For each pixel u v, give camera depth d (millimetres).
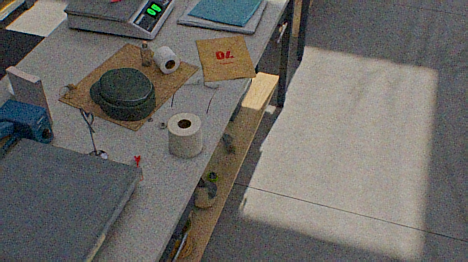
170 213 1526
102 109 1831
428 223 2625
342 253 2496
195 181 1621
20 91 1736
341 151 2985
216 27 2218
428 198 2740
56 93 1918
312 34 3849
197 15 2253
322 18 4008
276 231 2585
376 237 2563
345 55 3660
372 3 4173
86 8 2159
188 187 1598
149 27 2153
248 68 2027
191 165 1664
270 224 2616
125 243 1451
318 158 2944
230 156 2673
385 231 2588
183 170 1648
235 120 2869
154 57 1988
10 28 3888
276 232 2581
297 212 2670
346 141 3043
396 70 3538
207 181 2476
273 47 3726
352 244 2533
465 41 3792
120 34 2171
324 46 3738
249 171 2871
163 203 1553
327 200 2728
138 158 1665
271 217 2647
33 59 2069
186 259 2234
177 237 1605
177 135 1623
